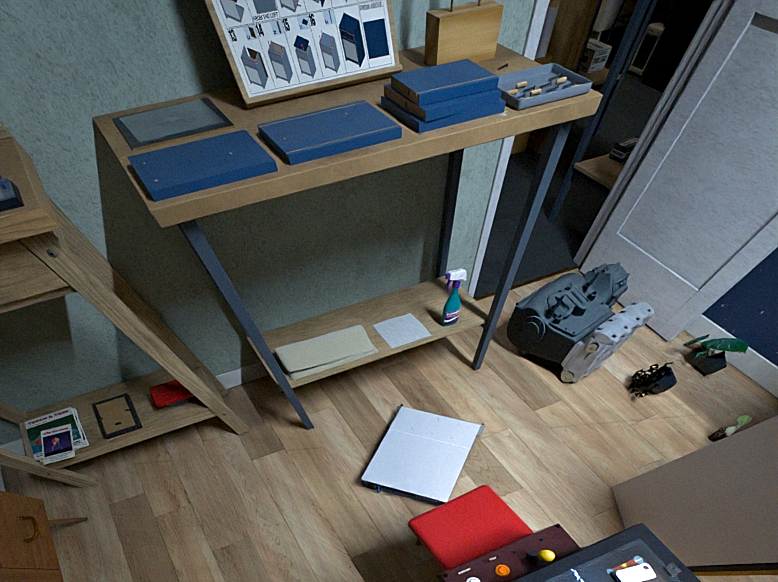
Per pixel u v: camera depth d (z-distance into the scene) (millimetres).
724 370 1501
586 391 1476
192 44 655
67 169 739
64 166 733
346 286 1294
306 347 1175
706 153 1150
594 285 1350
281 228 1017
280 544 1246
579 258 1763
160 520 1295
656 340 1578
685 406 1433
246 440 1425
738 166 1102
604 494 1290
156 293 1047
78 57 619
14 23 566
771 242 1118
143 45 634
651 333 1595
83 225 834
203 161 578
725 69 1023
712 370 1441
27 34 579
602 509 1267
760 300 1320
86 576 1220
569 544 636
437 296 1322
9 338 1000
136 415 1200
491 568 622
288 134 606
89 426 1199
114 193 803
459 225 1245
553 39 1820
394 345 1229
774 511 742
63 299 963
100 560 1241
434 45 696
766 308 1318
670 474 1016
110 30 607
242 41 614
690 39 2231
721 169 1139
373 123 614
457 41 695
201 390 1119
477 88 610
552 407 1448
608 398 1459
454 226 1241
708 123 1110
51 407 1236
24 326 986
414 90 595
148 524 1291
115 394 1252
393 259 1267
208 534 1269
